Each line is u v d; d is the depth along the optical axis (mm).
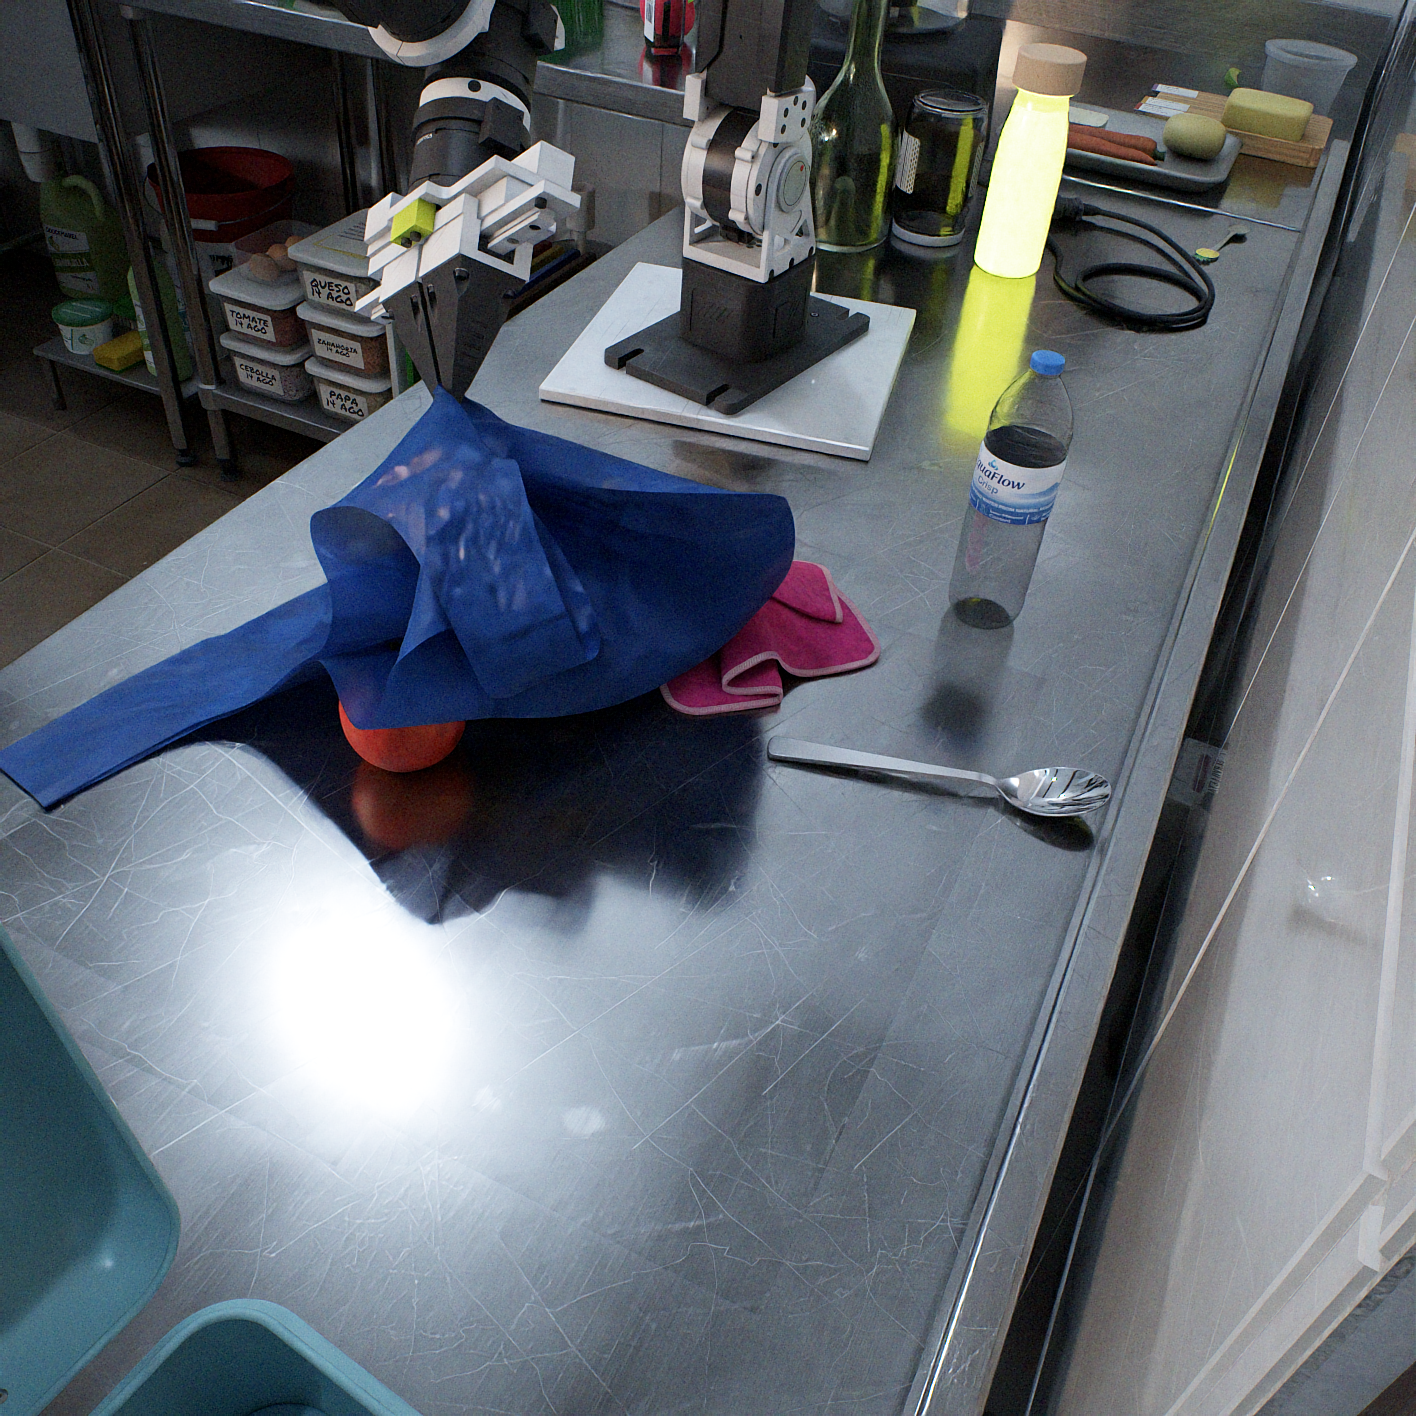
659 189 2489
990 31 1358
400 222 653
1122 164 1452
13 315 2964
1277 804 389
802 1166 527
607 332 1060
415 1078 545
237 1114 527
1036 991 602
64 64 2061
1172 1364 254
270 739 693
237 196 2551
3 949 326
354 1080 543
